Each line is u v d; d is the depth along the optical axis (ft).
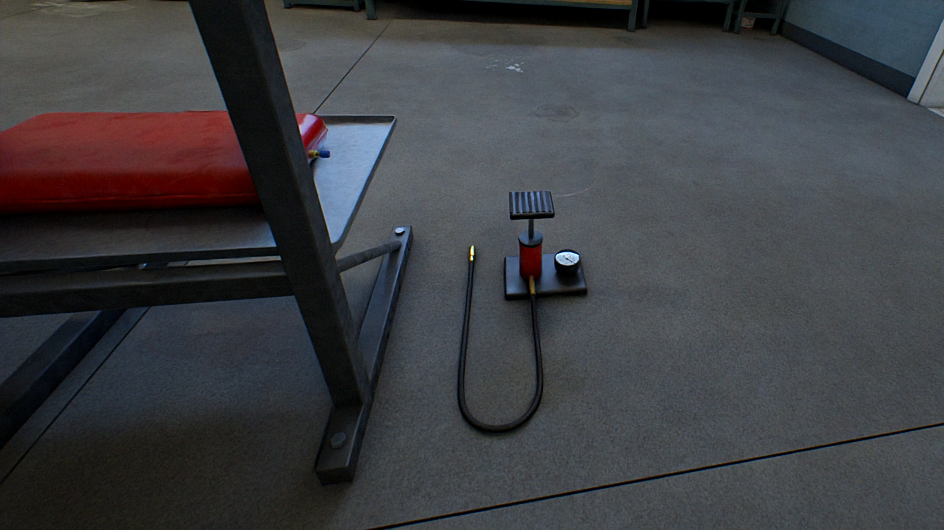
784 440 2.349
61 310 1.629
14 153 1.900
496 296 3.007
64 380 2.267
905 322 3.153
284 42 7.065
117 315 2.583
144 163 1.926
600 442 2.252
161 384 2.295
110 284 1.630
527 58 7.528
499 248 3.418
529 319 2.868
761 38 10.510
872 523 2.056
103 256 1.669
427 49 7.439
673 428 2.348
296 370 2.428
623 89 6.675
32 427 2.071
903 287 3.468
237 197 1.969
